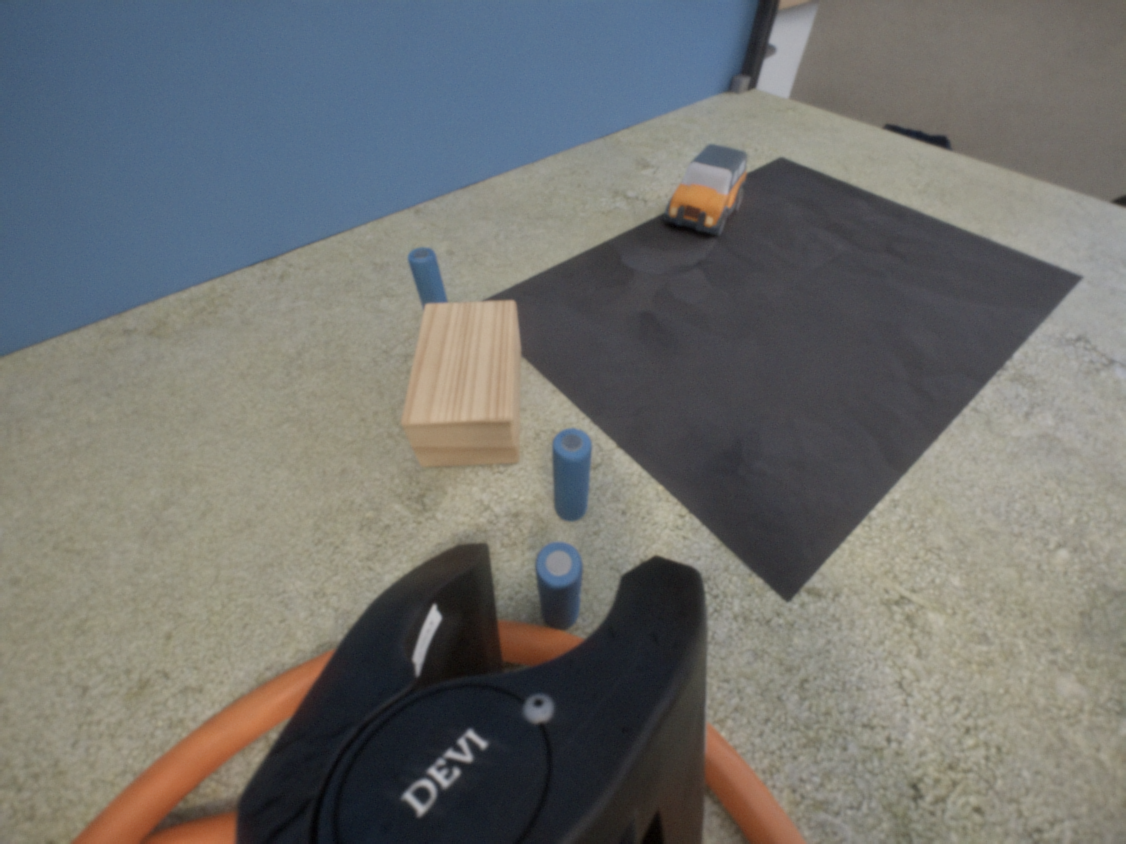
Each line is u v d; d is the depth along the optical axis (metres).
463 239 0.437
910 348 0.342
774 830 0.168
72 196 0.318
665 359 0.337
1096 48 1.129
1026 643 0.220
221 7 0.308
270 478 0.280
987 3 1.223
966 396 0.313
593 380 0.325
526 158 0.524
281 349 0.348
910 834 0.180
